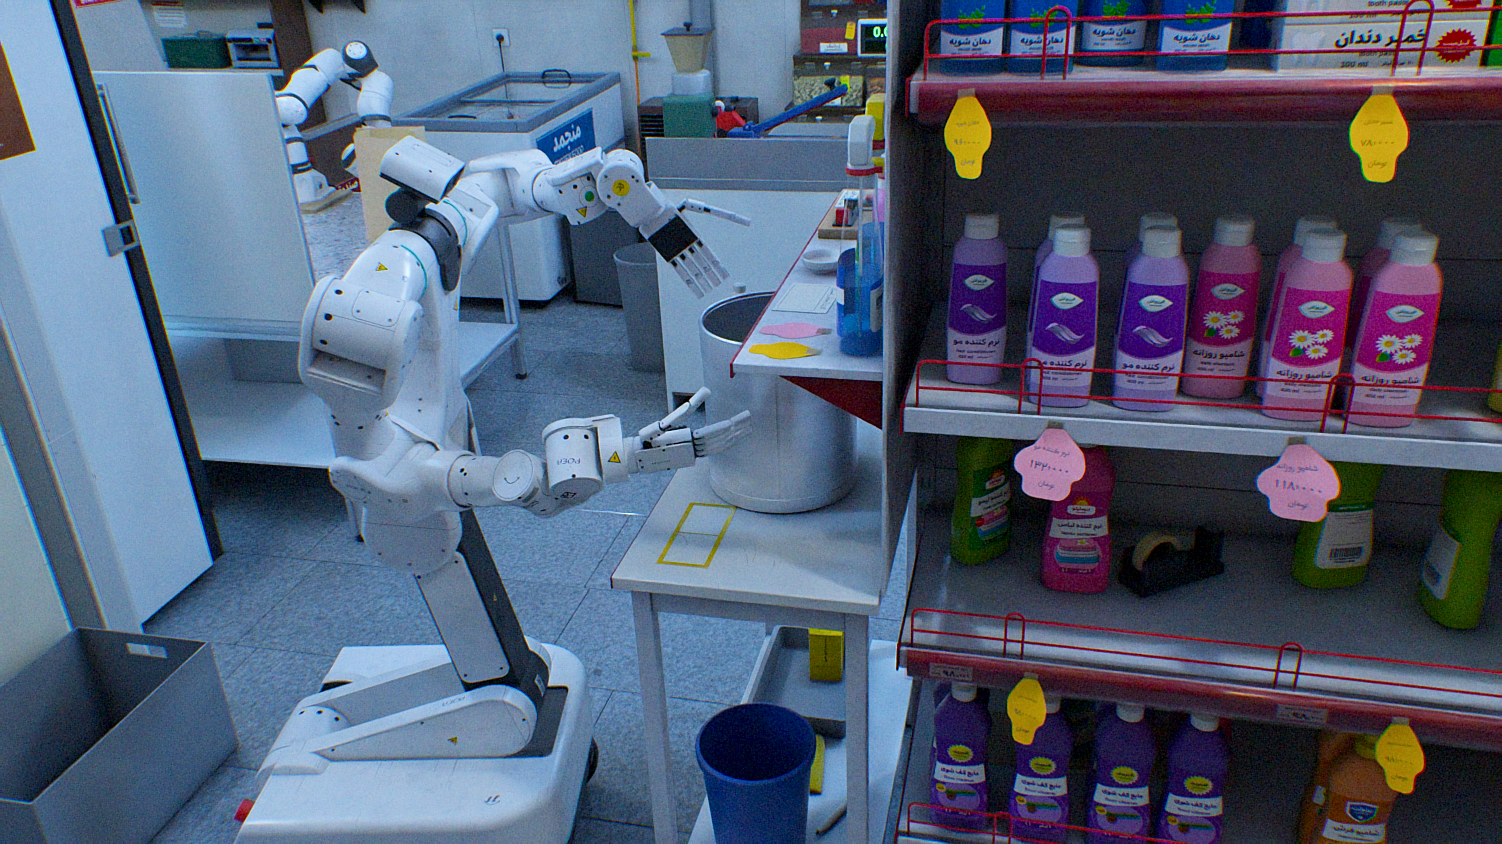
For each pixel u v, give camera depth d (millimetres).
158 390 3181
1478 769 1885
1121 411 1449
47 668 2644
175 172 3147
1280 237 1675
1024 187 1728
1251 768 1901
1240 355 1439
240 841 2032
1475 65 1203
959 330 1508
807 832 2159
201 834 2531
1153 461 1864
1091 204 1716
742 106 5675
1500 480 1557
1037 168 1712
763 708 2120
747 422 1688
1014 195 1736
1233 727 1988
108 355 3006
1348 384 1351
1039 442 1453
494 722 2112
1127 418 1436
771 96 5920
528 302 5482
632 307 4563
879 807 2207
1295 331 1359
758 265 3967
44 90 2775
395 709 2302
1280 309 1365
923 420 1484
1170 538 1726
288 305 3252
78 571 2797
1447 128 1569
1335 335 1353
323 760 2145
